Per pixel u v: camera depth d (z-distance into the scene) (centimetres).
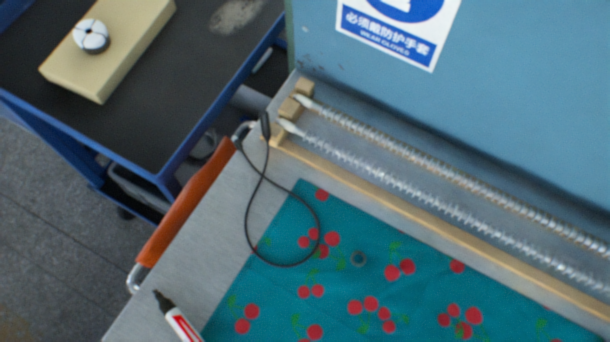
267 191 63.2
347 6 54.0
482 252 59.1
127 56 78.4
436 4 47.1
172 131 76.0
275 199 62.7
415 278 58.6
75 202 152.4
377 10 52.1
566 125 51.8
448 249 60.2
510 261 58.7
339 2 54.1
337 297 57.6
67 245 146.8
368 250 60.0
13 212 150.9
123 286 141.9
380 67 60.2
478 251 59.3
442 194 63.2
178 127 76.3
